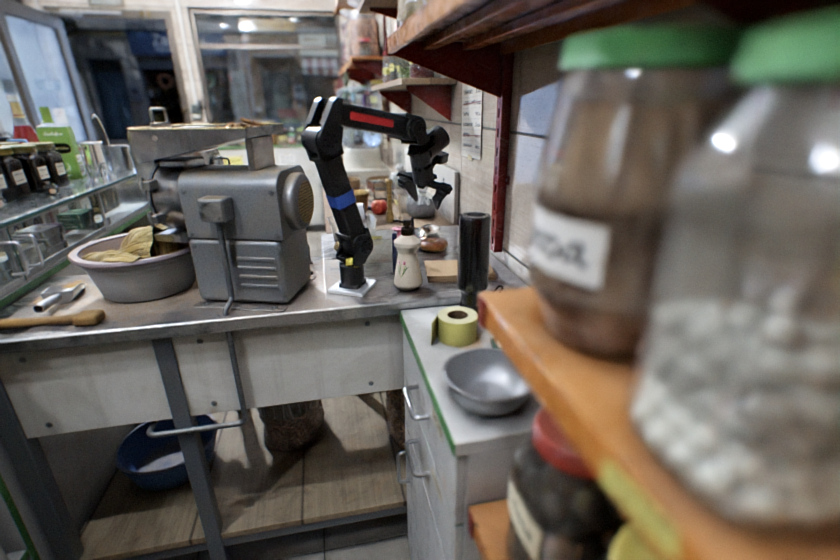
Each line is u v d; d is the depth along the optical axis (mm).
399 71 1756
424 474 896
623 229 346
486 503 700
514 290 562
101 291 1071
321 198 4874
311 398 1148
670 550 256
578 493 494
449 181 1714
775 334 261
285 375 1108
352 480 1423
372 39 2915
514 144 1161
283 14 4623
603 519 495
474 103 1414
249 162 958
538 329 466
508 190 1226
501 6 622
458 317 946
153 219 988
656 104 662
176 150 927
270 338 1063
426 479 942
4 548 1063
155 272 1047
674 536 252
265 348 1070
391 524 1524
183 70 4571
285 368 1100
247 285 1031
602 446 316
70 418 1032
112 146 1859
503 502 701
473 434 666
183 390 1060
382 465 1481
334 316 1041
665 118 317
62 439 1234
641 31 308
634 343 386
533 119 1046
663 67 423
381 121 1030
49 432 1034
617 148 333
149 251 1060
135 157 1006
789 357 264
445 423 691
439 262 1269
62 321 958
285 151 4600
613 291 366
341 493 1375
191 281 1158
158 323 972
